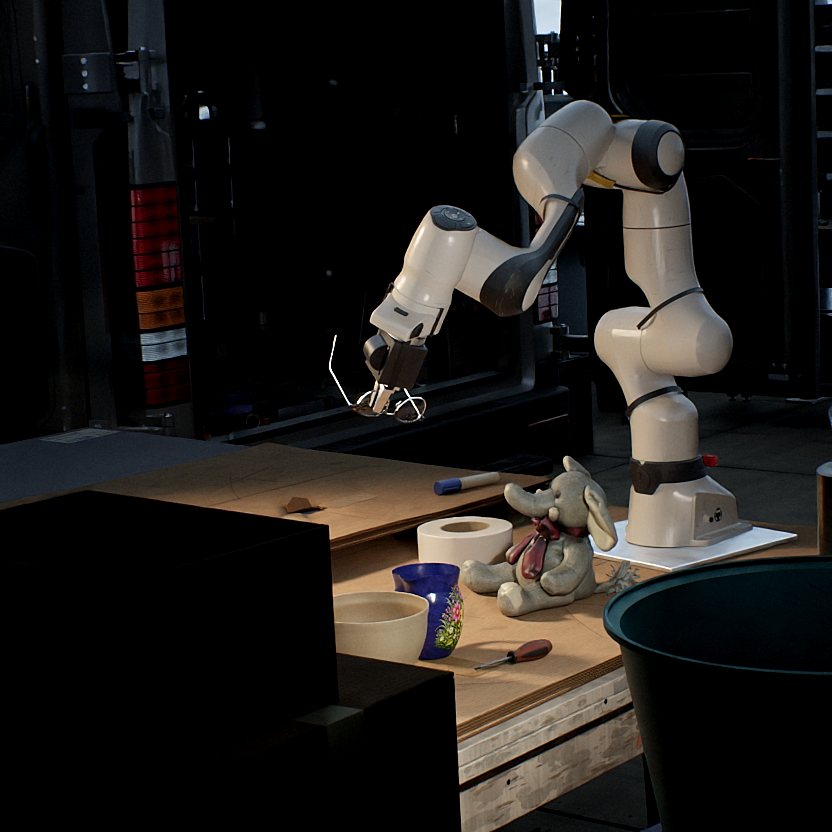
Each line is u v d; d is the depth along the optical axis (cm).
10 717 171.6
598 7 713.8
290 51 826.5
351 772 174.8
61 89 593.5
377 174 785.6
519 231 746.4
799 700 161.1
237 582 168.5
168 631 163.4
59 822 173.9
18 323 602.1
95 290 601.0
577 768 291.2
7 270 600.3
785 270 687.2
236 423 669.1
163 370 608.1
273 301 799.9
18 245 598.6
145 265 600.7
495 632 311.6
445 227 307.5
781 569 193.9
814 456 894.1
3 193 596.7
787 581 193.8
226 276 812.3
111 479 416.6
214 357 768.3
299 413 676.2
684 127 708.2
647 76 711.7
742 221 693.4
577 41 728.5
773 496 820.6
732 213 695.1
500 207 742.2
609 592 330.0
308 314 790.3
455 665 295.7
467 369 750.1
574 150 328.6
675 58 706.1
